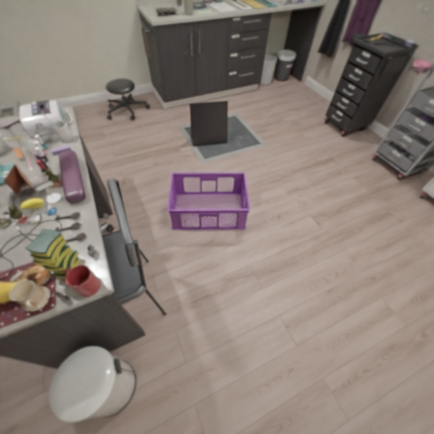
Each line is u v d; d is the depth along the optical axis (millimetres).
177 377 1375
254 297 1662
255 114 3069
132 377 1304
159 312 1588
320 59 3256
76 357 1074
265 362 1430
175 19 2409
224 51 2841
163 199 2178
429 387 1380
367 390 1362
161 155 2544
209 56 2810
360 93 2435
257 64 3133
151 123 2896
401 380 1395
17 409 1282
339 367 1424
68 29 2574
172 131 2807
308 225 2041
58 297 859
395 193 2289
